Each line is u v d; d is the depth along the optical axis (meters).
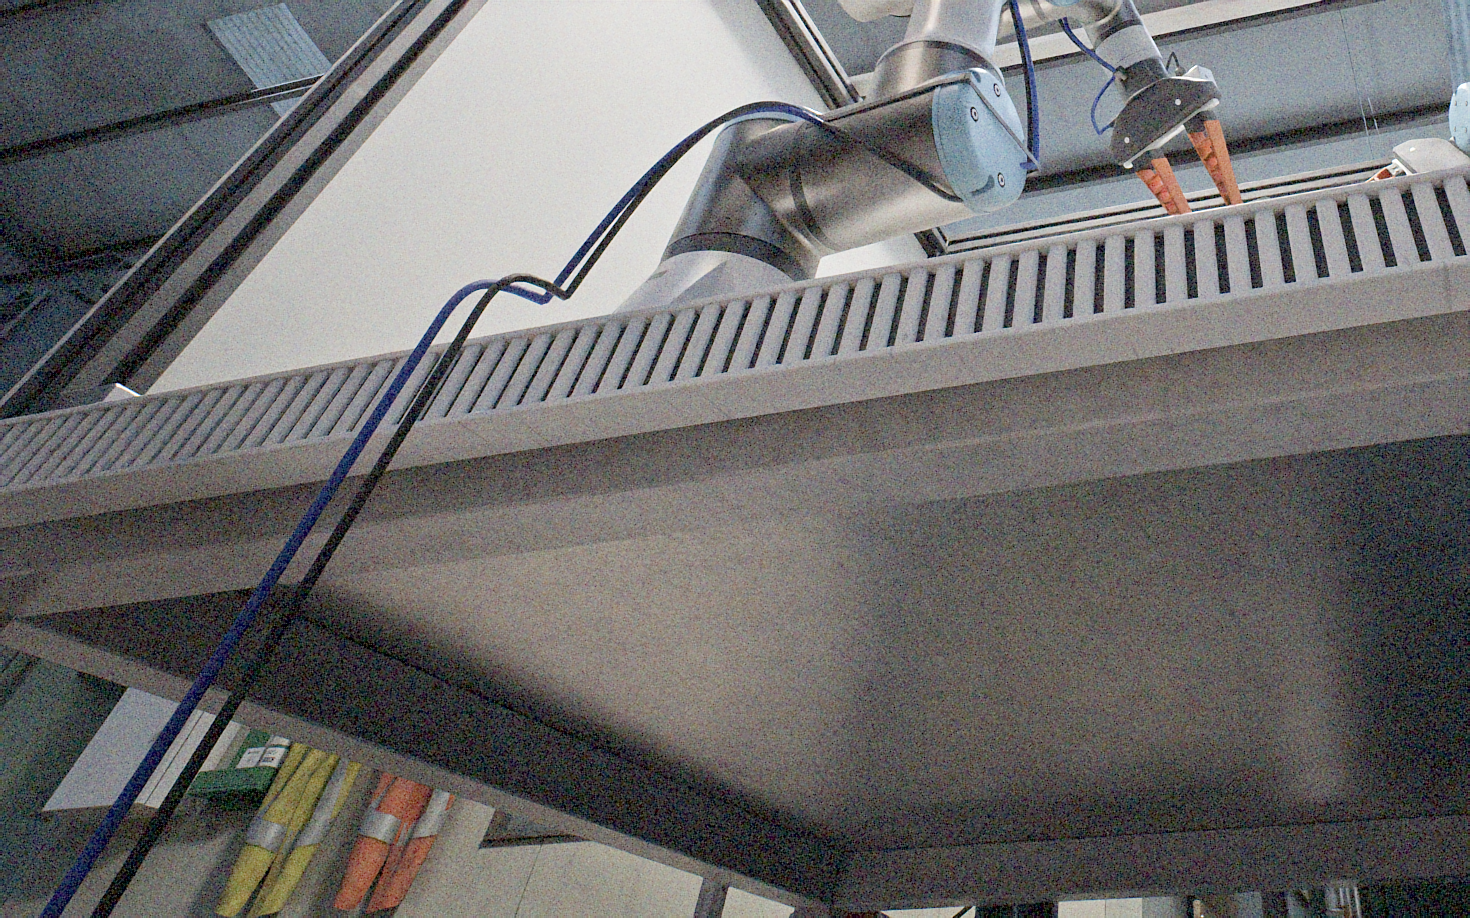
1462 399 0.352
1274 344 0.370
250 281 0.683
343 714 0.633
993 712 0.756
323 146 0.723
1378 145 7.065
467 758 0.707
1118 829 1.028
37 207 8.163
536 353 0.420
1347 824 0.998
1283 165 7.200
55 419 0.476
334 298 0.737
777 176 0.566
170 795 0.269
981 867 1.055
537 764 0.760
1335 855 0.982
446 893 2.514
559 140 0.988
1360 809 0.970
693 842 0.896
